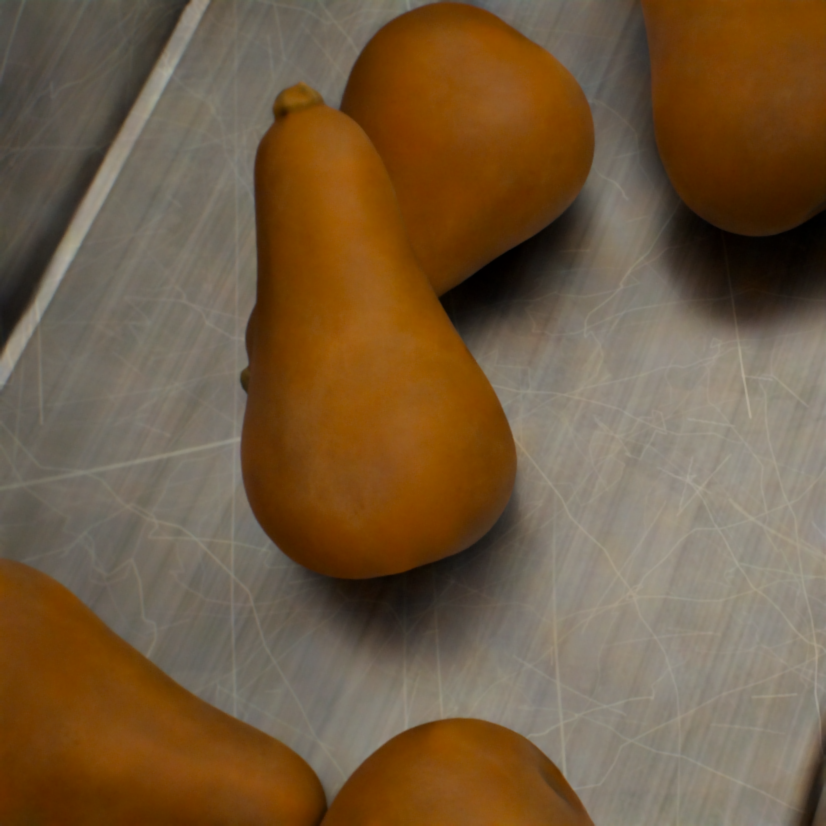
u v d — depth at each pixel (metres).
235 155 0.597
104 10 0.580
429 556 0.506
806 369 0.568
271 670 0.534
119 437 0.561
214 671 0.534
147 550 0.548
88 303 0.578
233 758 0.492
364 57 0.547
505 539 0.548
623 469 0.556
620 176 0.593
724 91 0.533
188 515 0.552
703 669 0.533
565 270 0.581
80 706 0.479
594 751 0.525
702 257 0.582
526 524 0.550
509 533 0.549
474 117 0.530
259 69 0.608
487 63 0.531
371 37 0.613
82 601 0.543
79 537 0.550
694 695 0.530
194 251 0.584
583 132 0.551
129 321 0.575
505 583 0.543
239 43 0.612
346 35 0.613
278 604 0.542
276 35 0.613
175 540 0.549
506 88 0.532
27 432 0.562
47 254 0.580
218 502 0.553
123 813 0.483
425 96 0.530
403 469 0.490
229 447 0.560
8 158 0.555
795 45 0.531
